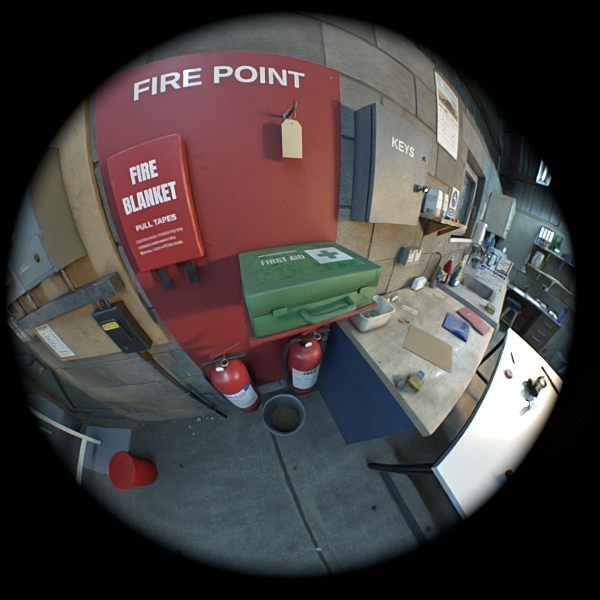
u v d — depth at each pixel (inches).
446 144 14.09
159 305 15.01
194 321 18.04
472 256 50.98
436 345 18.55
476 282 36.90
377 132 9.56
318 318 9.96
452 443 10.14
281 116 9.01
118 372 17.82
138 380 20.66
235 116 7.97
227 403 36.13
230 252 15.22
